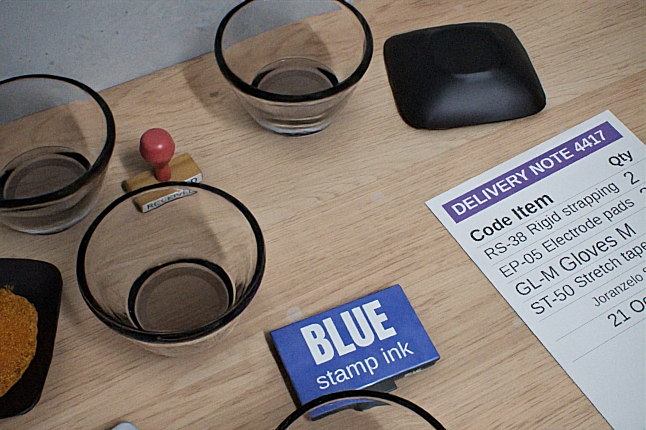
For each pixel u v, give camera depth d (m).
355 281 0.792
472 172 0.859
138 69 0.924
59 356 0.751
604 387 0.735
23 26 0.823
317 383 0.721
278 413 0.723
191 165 0.842
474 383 0.738
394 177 0.856
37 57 0.855
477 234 0.818
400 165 0.864
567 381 0.739
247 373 0.743
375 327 0.749
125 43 0.892
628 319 0.770
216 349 0.755
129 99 0.910
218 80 0.925
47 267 0.765
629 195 0.843
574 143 0.878
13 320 0.741
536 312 0.774
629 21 0.975
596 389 0.734
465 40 0.912
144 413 0.723
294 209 0.835
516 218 0.828
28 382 0.716
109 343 0.758
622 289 0.786
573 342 0.758
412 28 0.968
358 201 0.840
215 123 0.893
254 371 0.744
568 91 0.918
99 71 0.902
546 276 0.794
